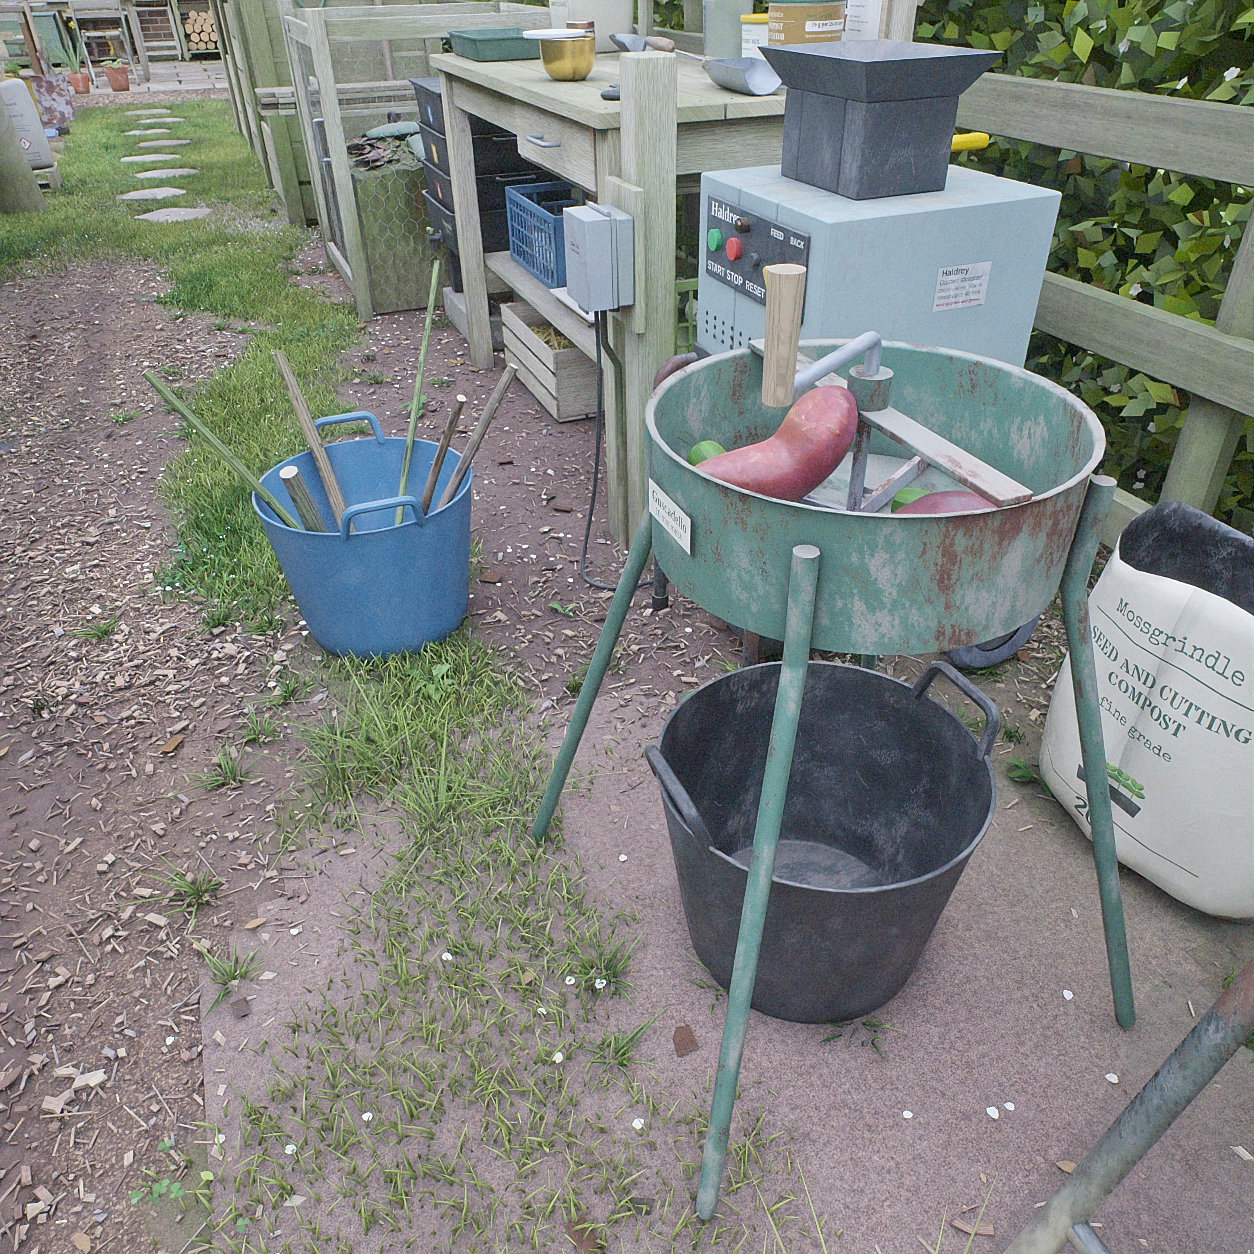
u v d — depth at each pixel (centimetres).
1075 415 91.5
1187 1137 108.3
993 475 77.9
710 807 136.4
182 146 671.0
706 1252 99.5
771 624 83.7
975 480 77.2
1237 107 136.3
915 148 134.1
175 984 127.5
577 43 202.1
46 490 246.7
